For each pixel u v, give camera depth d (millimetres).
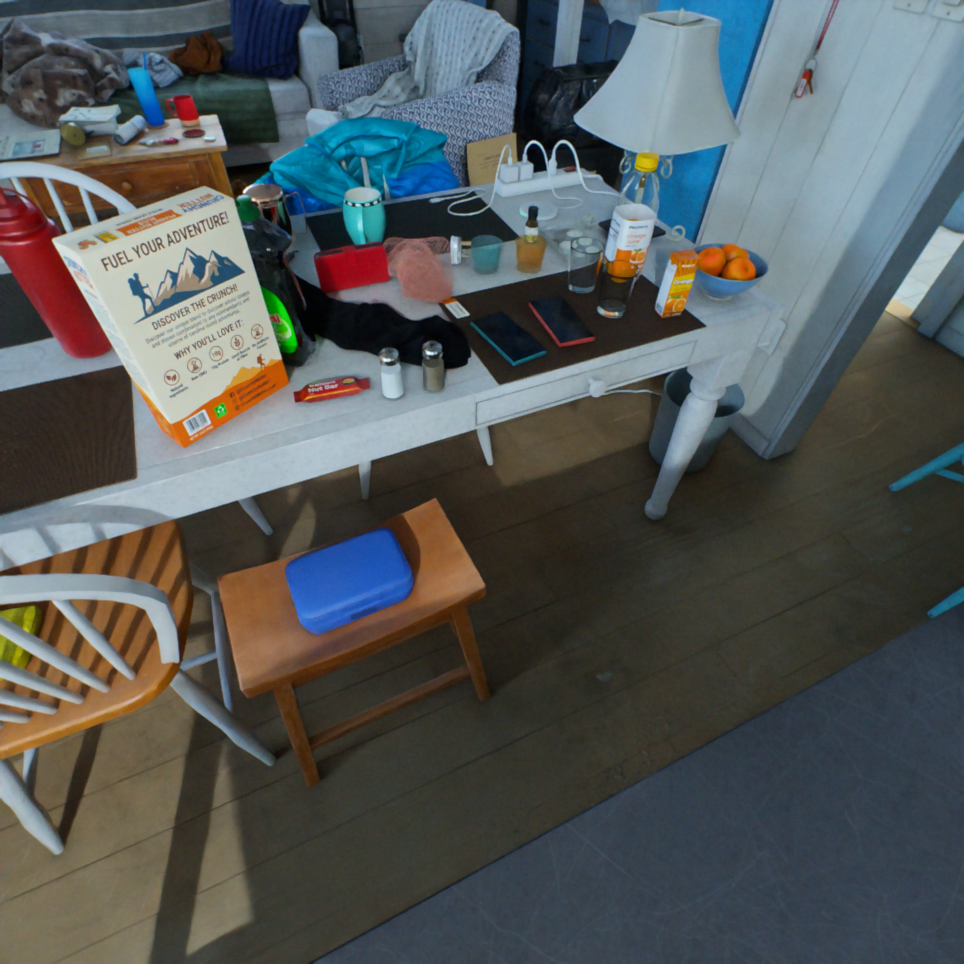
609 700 1347
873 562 1622
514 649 1429
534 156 2983
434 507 1147
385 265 1131
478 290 1153
